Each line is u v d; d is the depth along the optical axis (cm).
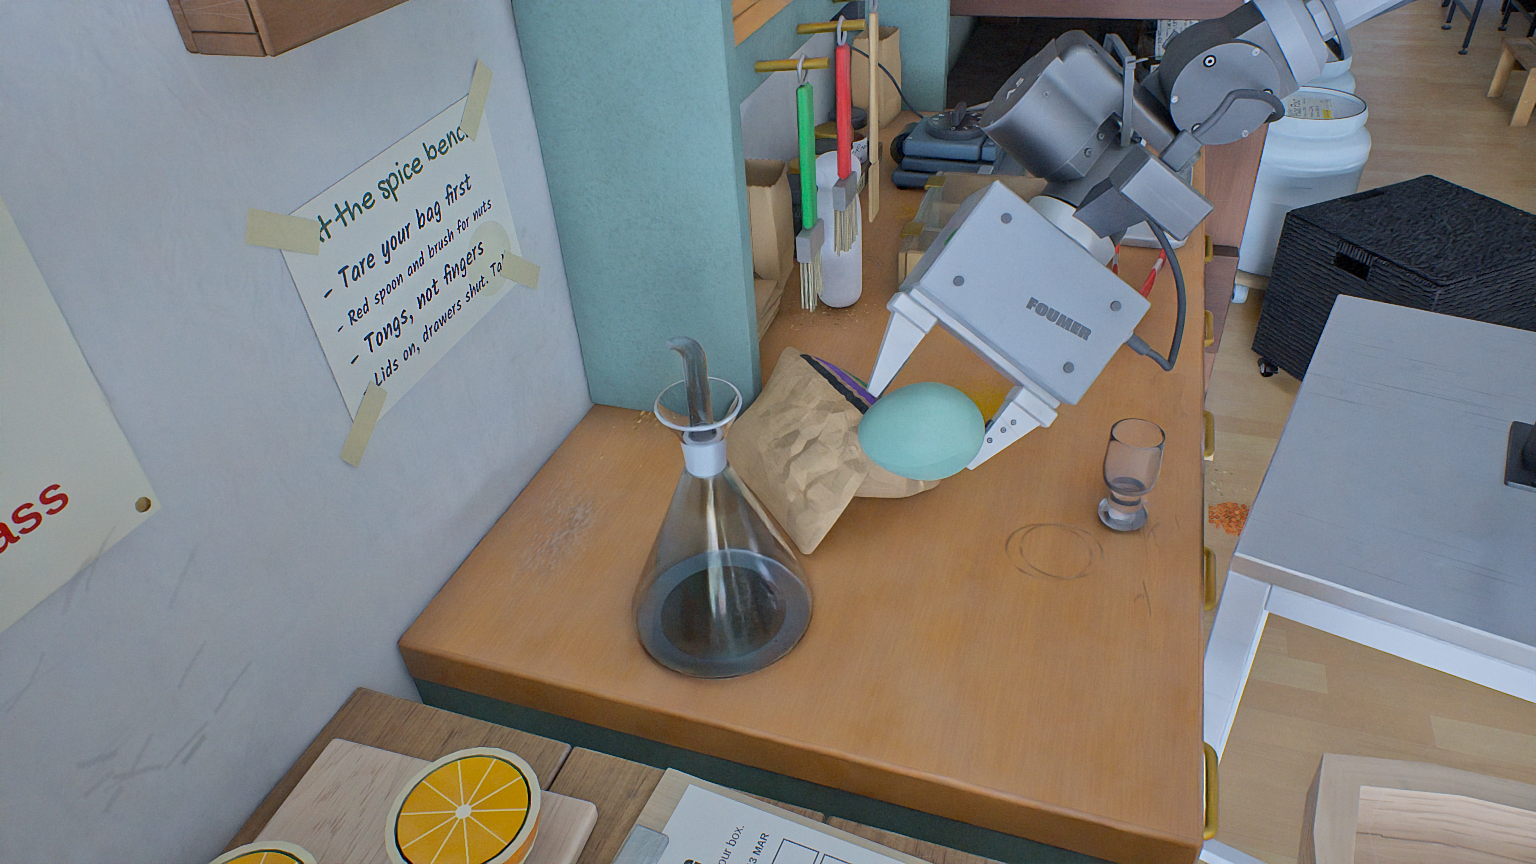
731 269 74.2
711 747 60.4
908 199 117.7
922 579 67.3
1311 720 161.5
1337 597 60.7
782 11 76.0
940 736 57.2
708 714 59.5
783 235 98.9
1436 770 21.9
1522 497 65.4
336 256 56.4
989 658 61.5
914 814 57.9
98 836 47.6
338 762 56.7
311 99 53.3
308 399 56.3
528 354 77.2
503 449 75.9
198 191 47.6
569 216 76.4
